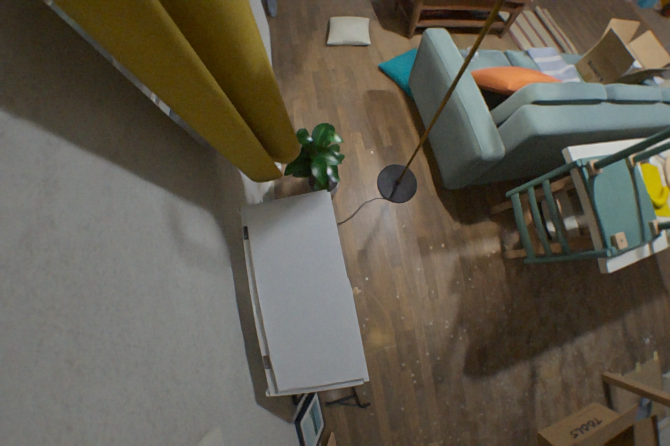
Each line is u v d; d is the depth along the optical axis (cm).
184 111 35.8
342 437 119.5
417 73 127.9
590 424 100.8
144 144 40.8
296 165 104.0
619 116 73.2
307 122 159.8
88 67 27.3
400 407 122.7
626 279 132.1
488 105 113.3
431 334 131.3
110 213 31.1
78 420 18.6
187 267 50.4
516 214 102.6
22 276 17.2
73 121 25.1
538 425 115.4
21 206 18.0
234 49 31.8
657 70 85.1
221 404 48.2
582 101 73.0
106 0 16.0
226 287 67.7
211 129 42.5
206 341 50.6
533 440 113.4
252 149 54.2
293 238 67.9
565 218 142.3
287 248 67.4
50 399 16.6
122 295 30.7
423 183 149.5
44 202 20.7
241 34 30.4
